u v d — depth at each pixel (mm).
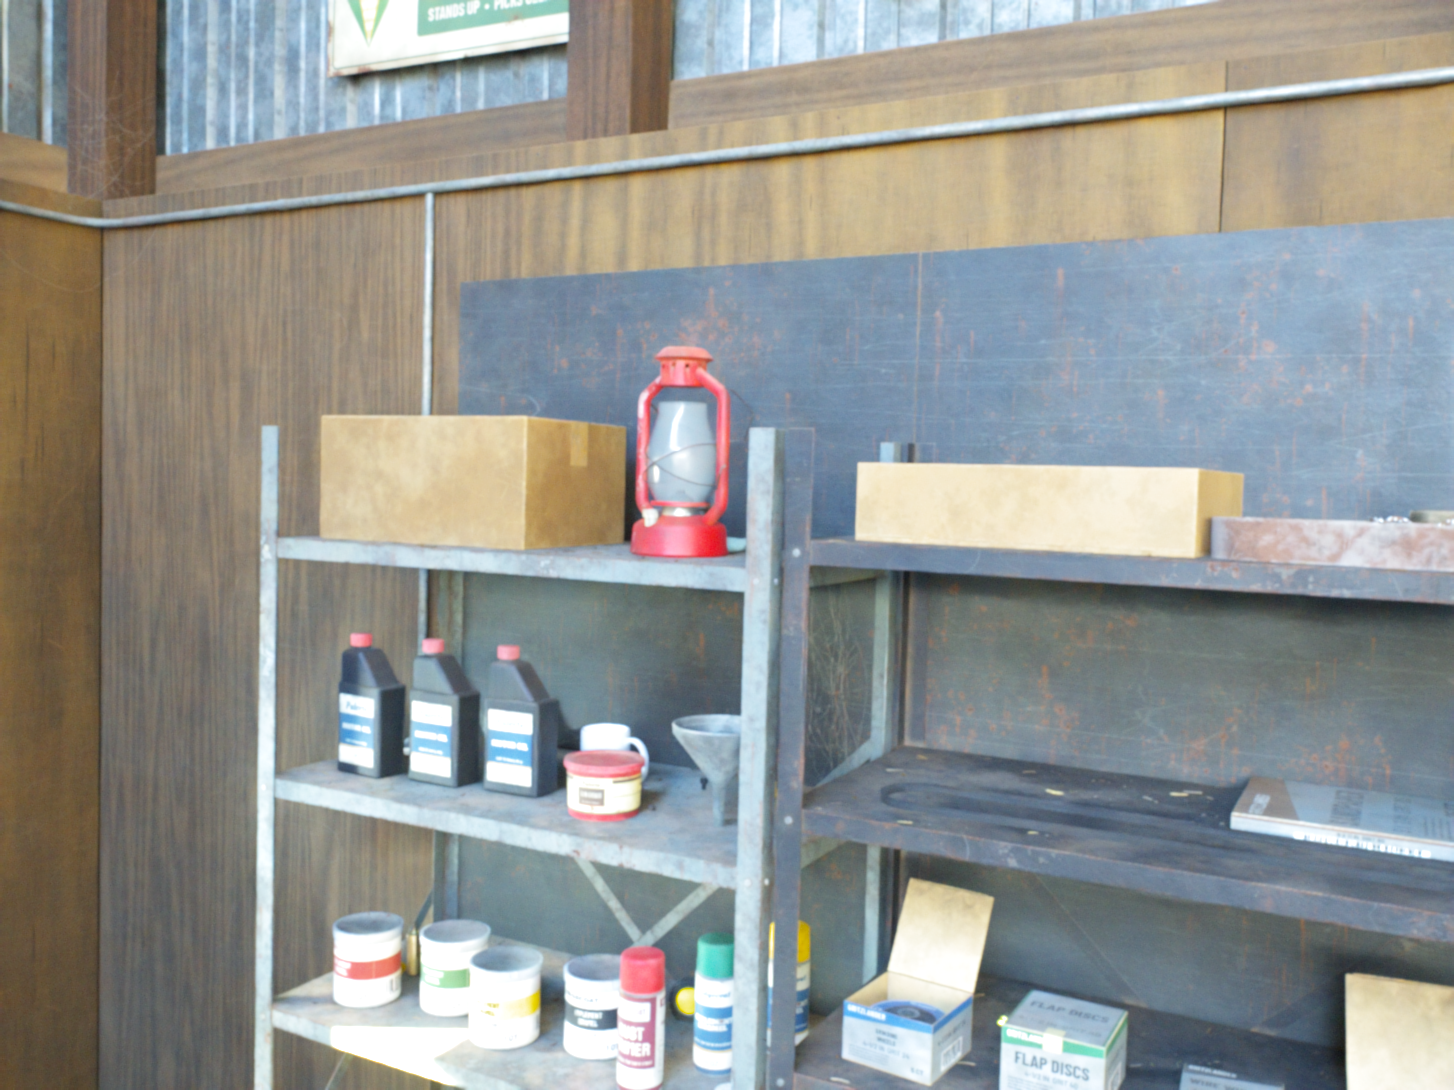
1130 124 1821
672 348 1830
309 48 2849
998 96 1912
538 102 2504
